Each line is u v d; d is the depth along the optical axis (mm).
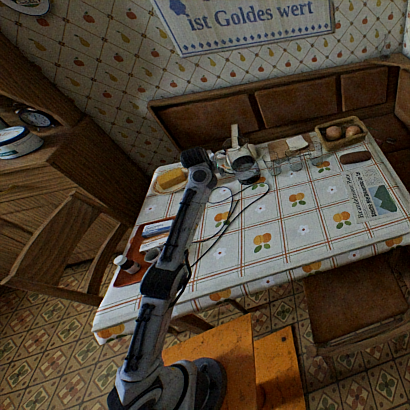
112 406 522
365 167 1147
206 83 1506
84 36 1226
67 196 1312
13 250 1459
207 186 532
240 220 989
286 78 1567
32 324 1487
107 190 1443
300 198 1049
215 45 1380
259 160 1246
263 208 1024
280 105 1674
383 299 999
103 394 1231
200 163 545
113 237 1114
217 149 1815
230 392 758
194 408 678
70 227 976
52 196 1290
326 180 1113
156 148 1705
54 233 925
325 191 1067
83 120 1405
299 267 849
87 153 1379
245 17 1331
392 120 1910
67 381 1282
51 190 1267
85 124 1409
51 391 1260
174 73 1424
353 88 1740
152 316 488
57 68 1283
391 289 1024
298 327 1347
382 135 1783
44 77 1283
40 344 1409
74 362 1334
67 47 1239
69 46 1238
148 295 481
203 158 544
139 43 1292
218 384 738
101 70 1330
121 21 1220
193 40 1338
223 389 744
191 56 1385
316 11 1403
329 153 1245
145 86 1430
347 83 1701
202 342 854
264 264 844
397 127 1840
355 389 1156
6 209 1276
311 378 1194
